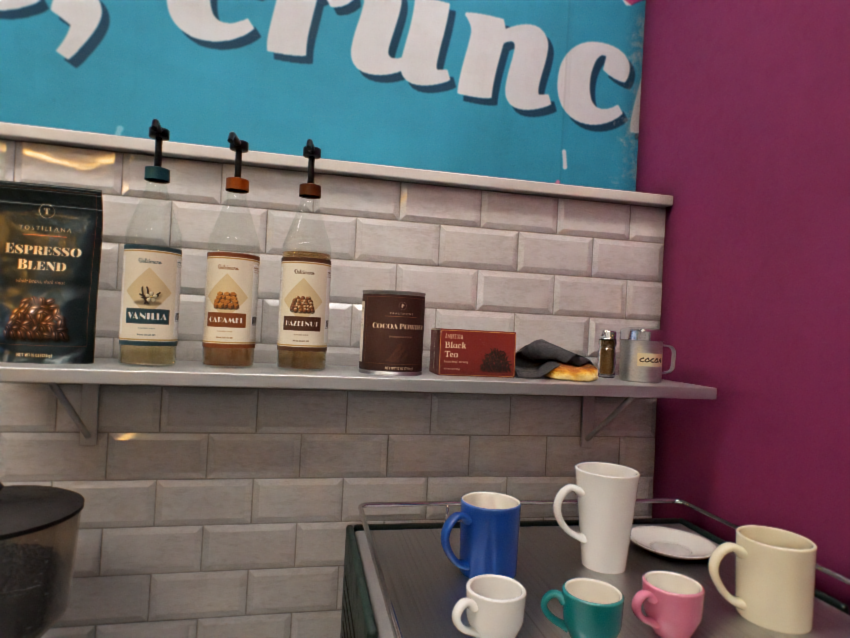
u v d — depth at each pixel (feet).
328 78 3.707
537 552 2.741
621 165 4.138
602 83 4.106
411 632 1.974
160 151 2.771
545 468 3.629
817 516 2.600
